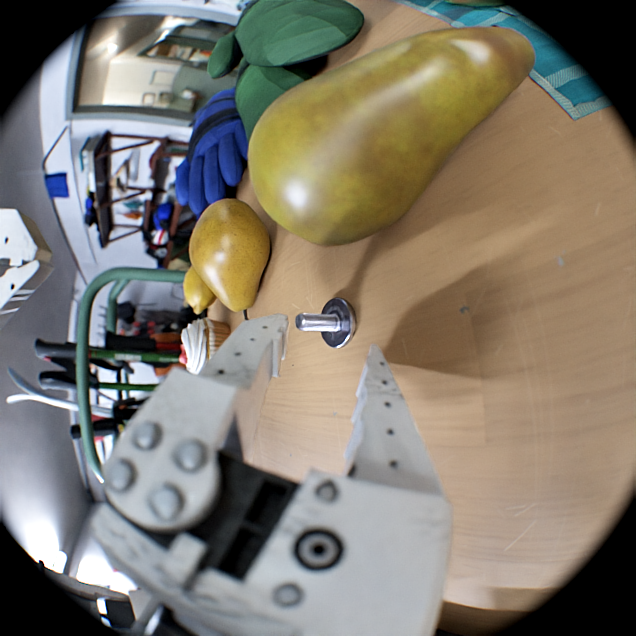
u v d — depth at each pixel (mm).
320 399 137
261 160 65
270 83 150
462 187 73
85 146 1138
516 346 59
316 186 62
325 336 129
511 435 56
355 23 78
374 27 94
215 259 161
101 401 2286
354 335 118
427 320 87
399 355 96
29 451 1030
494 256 65
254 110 169
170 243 2296
